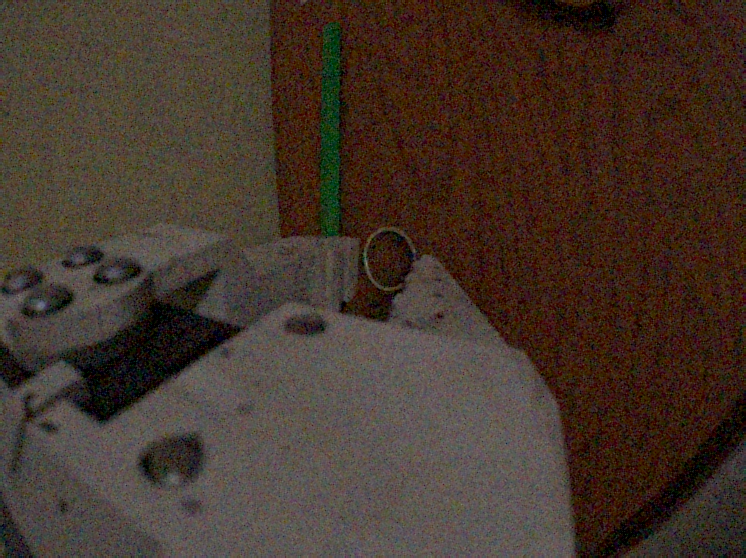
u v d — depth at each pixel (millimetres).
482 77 94
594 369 80
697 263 63
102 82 109
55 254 97
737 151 53
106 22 107
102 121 111
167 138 133
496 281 97
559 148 83
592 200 79
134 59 119
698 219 62
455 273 105
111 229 114
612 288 77
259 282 64
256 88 170
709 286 61
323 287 93
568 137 81
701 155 59
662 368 69
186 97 140
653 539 59
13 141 83
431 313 59
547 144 85
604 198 77
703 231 61
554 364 87
